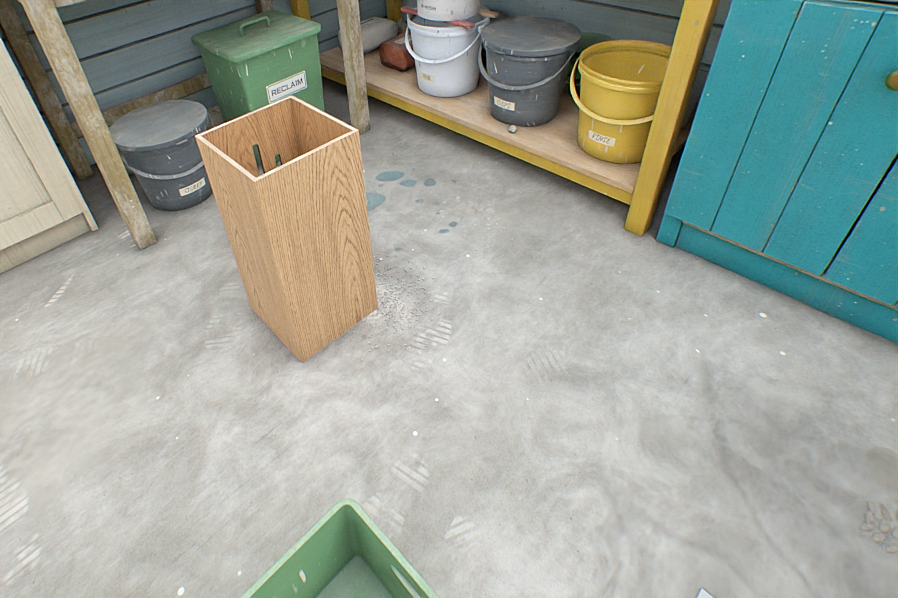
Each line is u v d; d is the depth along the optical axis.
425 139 1.847
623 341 1.124
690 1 1.040
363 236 1.102
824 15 0.895
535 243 1.386
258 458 0.982
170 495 0.941
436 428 1.002
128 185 1.383
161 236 1.531
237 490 0.939
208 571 0.842
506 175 1.639
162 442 1.022
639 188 1.312
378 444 0.986
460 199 1.561
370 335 1.190
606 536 0.837
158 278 1.391
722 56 1.035
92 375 1.161
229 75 1.619
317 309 1.102
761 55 0.986
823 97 0.947
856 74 0.900
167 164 1.507
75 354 1.211
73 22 1.658
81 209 1.501
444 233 1.446
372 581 0.809
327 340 1.171
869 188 0.959
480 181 1.624
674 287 1.230
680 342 1.111
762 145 1.054
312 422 1.032
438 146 1.804
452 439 0.983
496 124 1.634
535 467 0.930
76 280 1.409
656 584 0.784
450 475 0.931
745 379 1.032
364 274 1.160
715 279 1.240
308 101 1.779
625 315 1.178
